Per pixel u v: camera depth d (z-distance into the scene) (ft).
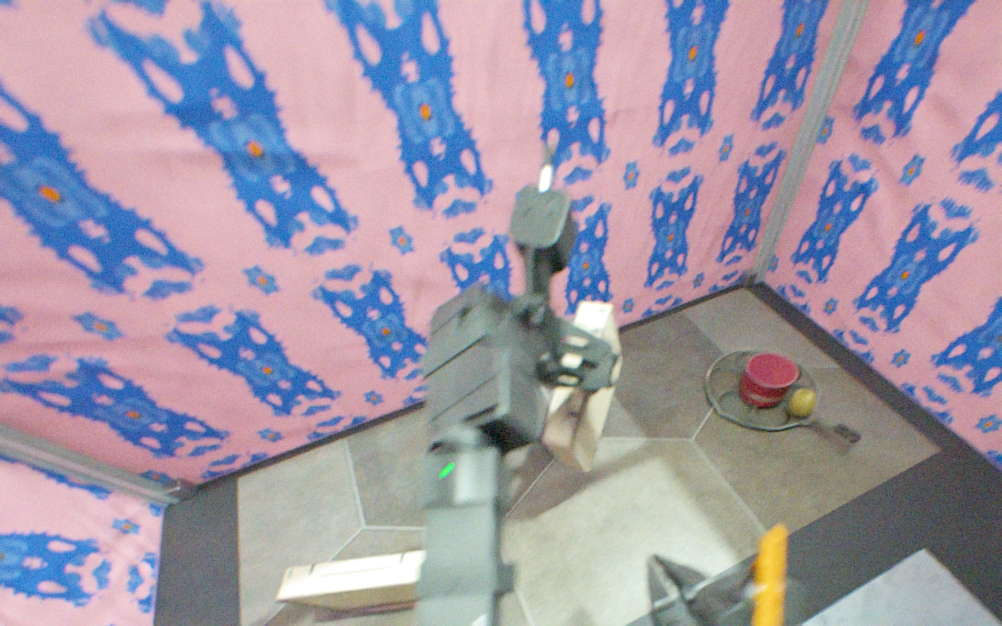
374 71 1.083
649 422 1.990
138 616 1.524
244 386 1.620
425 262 1.554
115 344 1.309
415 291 1.629
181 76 0.946
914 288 1.768
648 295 2.274
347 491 1.845
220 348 1.464
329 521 1.767
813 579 1.553
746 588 0.427
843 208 1.893
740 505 1.730
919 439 1.874
